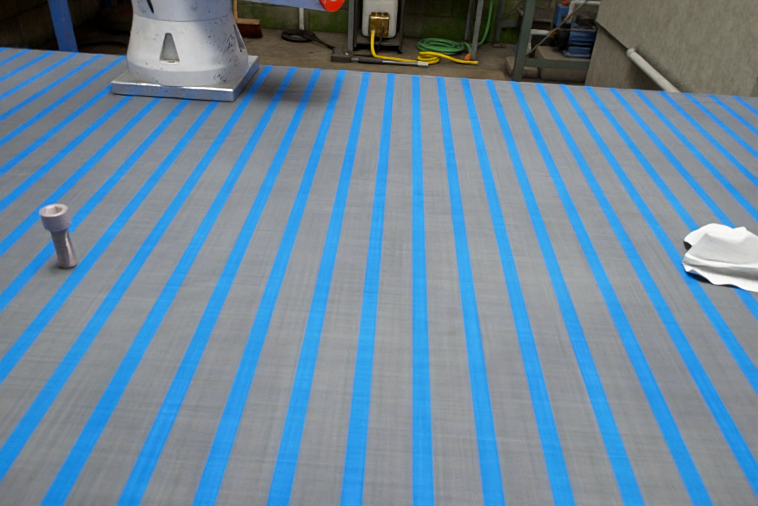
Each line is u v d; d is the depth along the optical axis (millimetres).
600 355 388
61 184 540
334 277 444
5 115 664
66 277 427
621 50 2684
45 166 568
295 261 458
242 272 443
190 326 391
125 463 303
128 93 732
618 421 342
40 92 729
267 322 398
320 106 738
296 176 577
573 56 3353
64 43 1900
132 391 342
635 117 763
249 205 526
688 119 766
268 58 3444
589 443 328
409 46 3830
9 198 515
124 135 636
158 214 506
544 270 466
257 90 774
